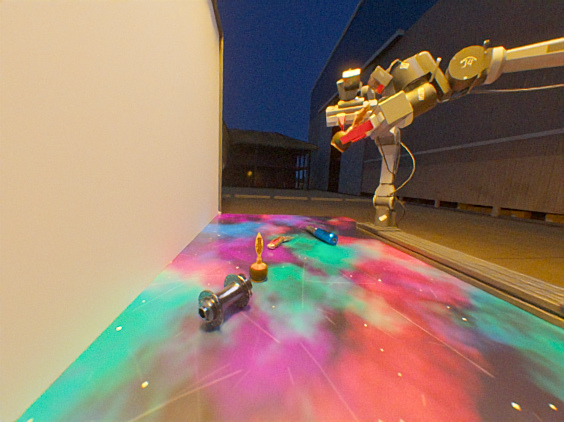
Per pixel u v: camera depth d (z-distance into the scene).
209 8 0.890
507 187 7.209
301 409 0.206
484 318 0.369
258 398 0.214
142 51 0.373
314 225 1.097
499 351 0.294
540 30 6.490
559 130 6.015
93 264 0.271
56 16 0.211
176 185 0.562
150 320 0.320
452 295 0.443
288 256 0.624
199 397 0.212
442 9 9.898
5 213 0.172
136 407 0.200
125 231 0.339
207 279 0.458
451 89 0.380
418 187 11.002
